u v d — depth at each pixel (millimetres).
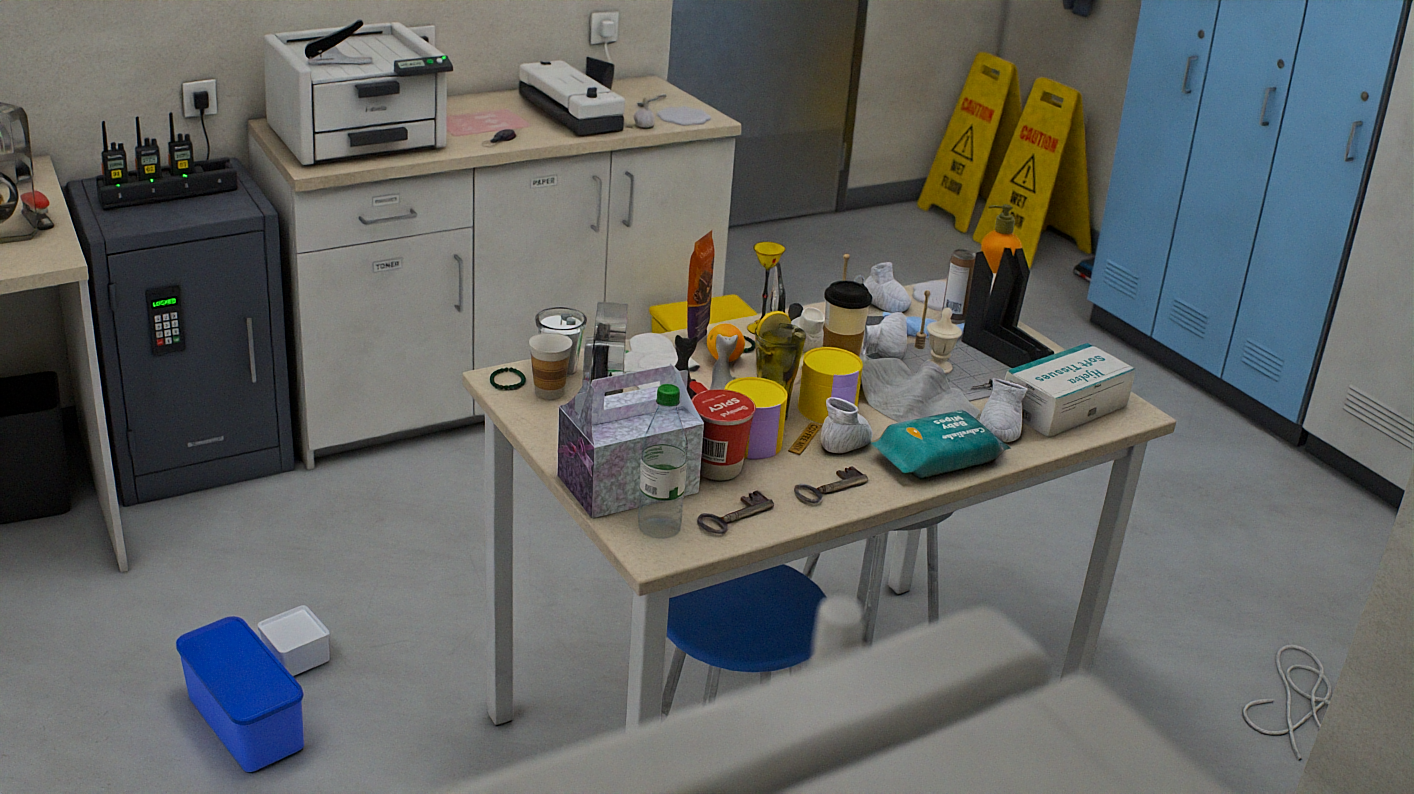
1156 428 2354
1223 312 3986
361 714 2630
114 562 2977
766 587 2336
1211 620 3101
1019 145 4938
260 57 3310
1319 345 3710
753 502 2034
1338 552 3390
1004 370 2493
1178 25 3932
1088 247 5068
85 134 3156
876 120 5154
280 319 3186
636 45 3859
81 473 3278
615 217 3526
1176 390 4140
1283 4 3591
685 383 2043
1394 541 2177
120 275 2931
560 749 2596
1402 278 3422
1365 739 2283
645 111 3470
